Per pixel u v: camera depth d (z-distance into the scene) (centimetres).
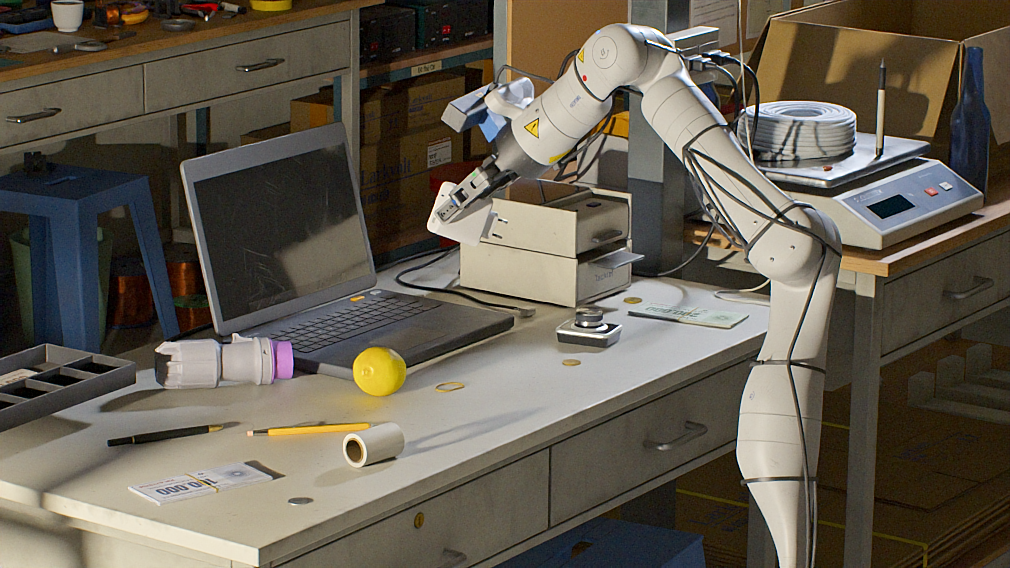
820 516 447.9
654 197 407.4
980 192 423.9
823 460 472.1
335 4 630.5
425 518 330.3
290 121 694.9
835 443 480.9
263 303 374.0
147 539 313.1
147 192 602.9
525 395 351.9
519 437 336.2
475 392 352.9
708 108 333.8
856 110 438.7
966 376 536.3
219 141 707.7
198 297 653.6
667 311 388.4
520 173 349.4
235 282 370.2
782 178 406.2
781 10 495.9
